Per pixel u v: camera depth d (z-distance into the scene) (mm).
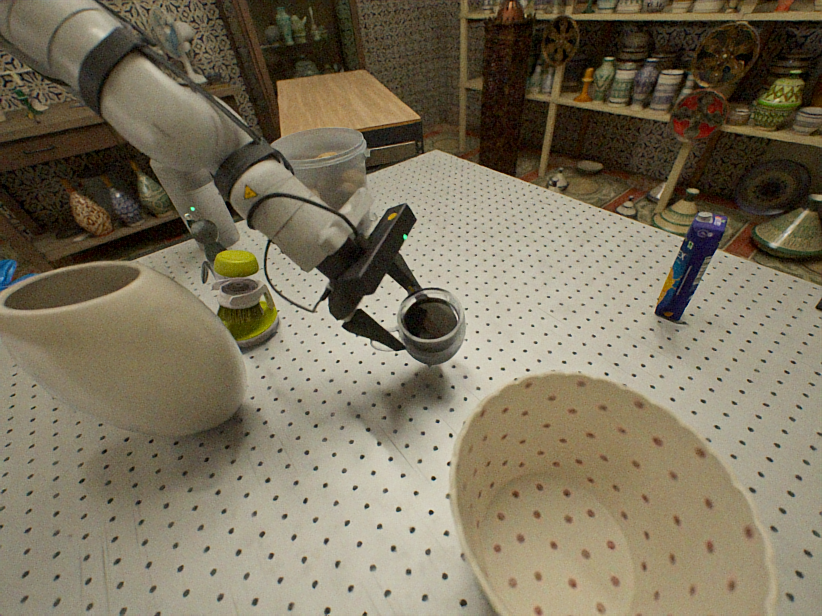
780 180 2272
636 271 659
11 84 2069
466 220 837
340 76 2272
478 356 538
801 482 386
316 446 451
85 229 2215
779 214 2300
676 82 2028
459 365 528
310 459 439
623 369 504
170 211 2440
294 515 394
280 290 689
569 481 390
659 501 311
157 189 2327
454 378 512
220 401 420
